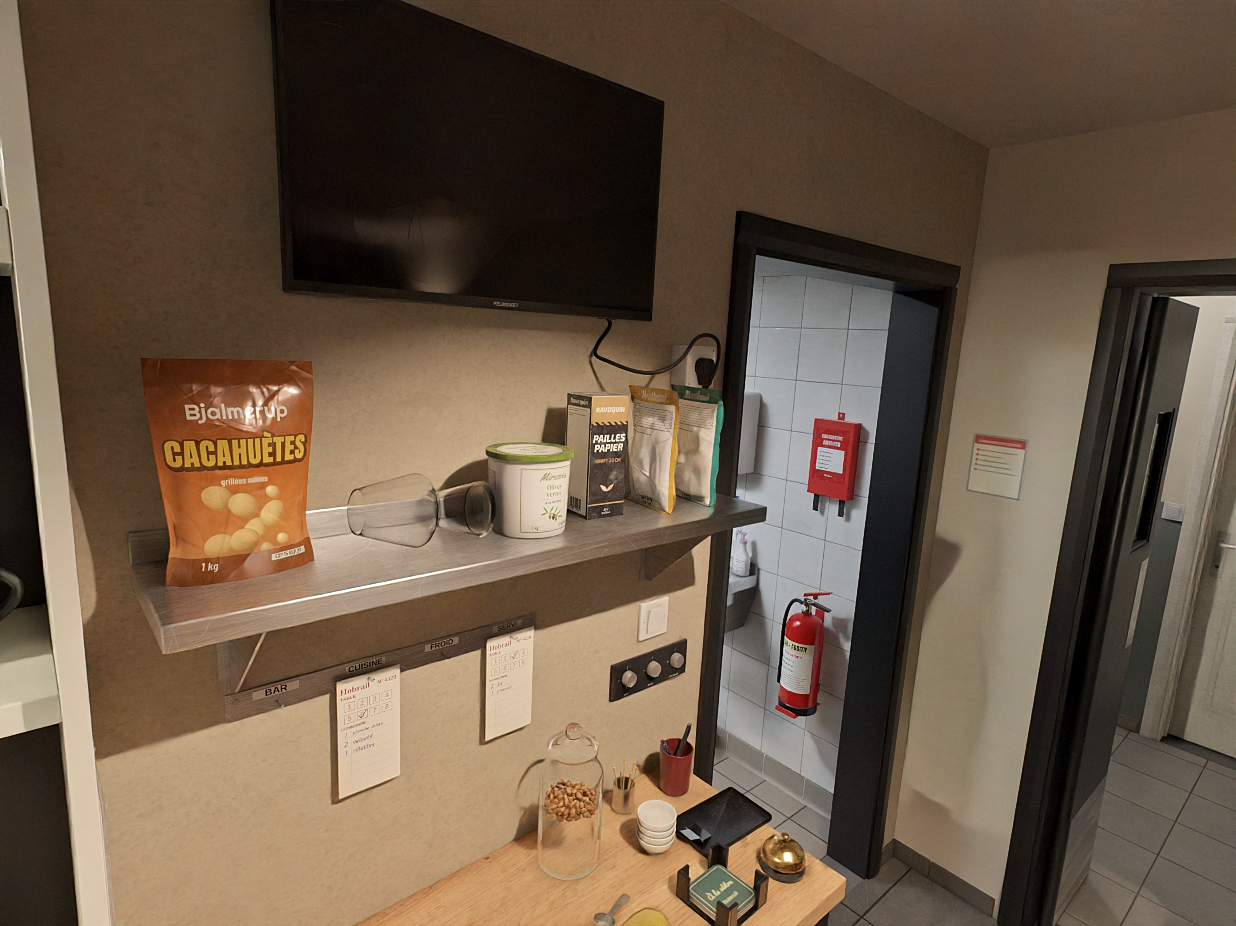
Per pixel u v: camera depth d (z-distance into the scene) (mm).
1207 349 3188
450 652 1134
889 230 1820
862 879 2441
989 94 1684
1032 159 2036
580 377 1221
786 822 2711
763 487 2872
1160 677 3410
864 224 1737
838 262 1674
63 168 724
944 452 2283
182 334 817
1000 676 2223
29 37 692
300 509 834
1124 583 2114
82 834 596
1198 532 3261
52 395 532
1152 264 1832
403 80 880
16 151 497
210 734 914
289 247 826
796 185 1531
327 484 958
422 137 908
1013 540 2159
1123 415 1973
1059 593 2060
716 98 1325
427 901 1152
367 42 845
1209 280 1754
